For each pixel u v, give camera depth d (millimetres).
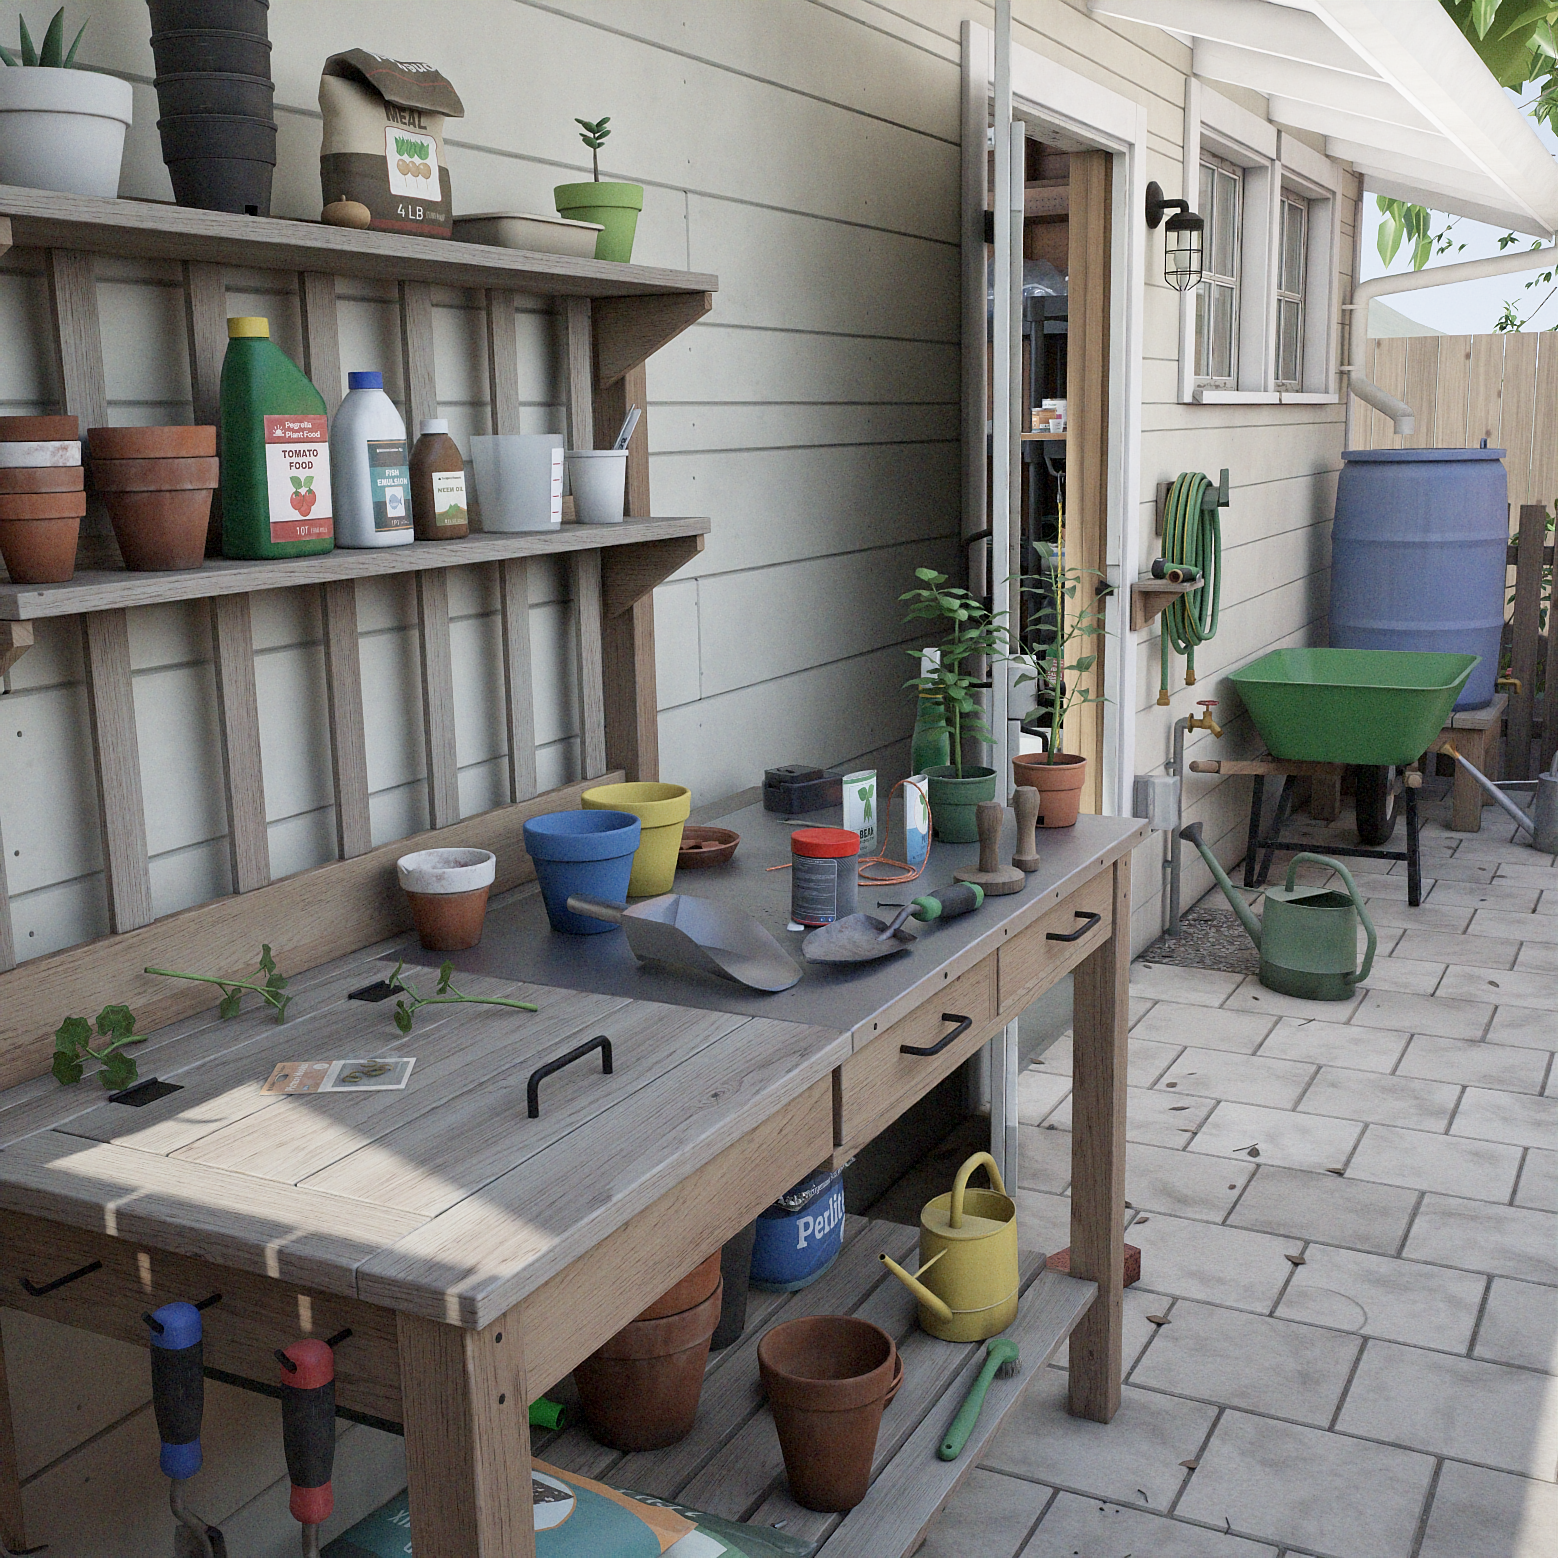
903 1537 1982
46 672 1599
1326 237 6353
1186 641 4725
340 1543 1688
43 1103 1501
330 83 1675
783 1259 2523
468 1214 1272
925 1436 2178
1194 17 3816
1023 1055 4093
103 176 1401
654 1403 2131
